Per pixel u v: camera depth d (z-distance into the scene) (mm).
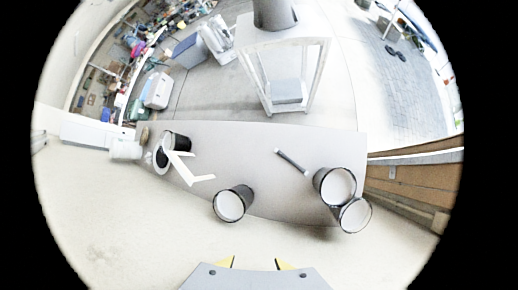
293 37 366
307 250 163
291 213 283
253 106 1416
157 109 2009
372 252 93
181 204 299
